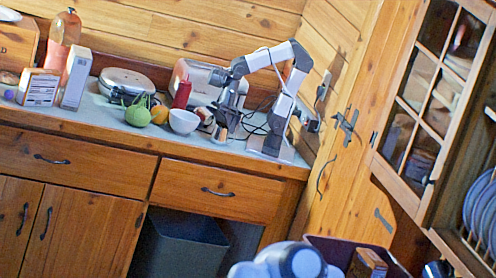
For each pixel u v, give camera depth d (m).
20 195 5.430
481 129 4.001
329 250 4.491
